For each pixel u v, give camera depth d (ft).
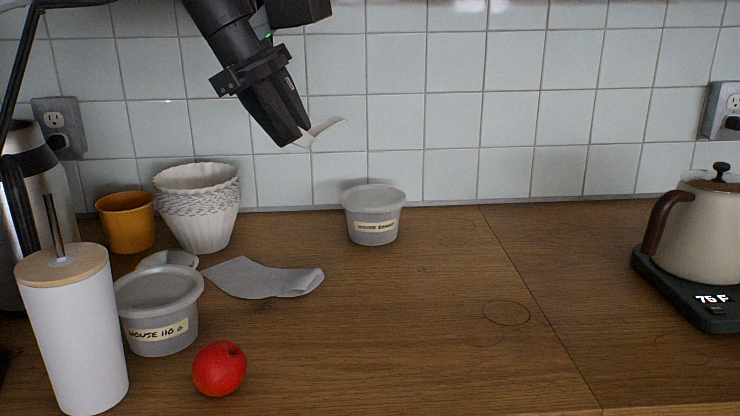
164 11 3.289
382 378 2.257
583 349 2.413
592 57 3.554
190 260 2.939
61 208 2.625
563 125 3.710
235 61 1.888
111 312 2.027
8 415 2.092
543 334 2.514
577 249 3.258
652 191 3.934
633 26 3.498
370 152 3.695
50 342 1.930
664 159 3.849
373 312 2.688
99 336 1.989
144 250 3.305
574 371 2.284
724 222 2.630
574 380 2.235
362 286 2.907
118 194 3.385
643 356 2.366
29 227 2.353
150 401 2.151
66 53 3.341
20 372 2.315
